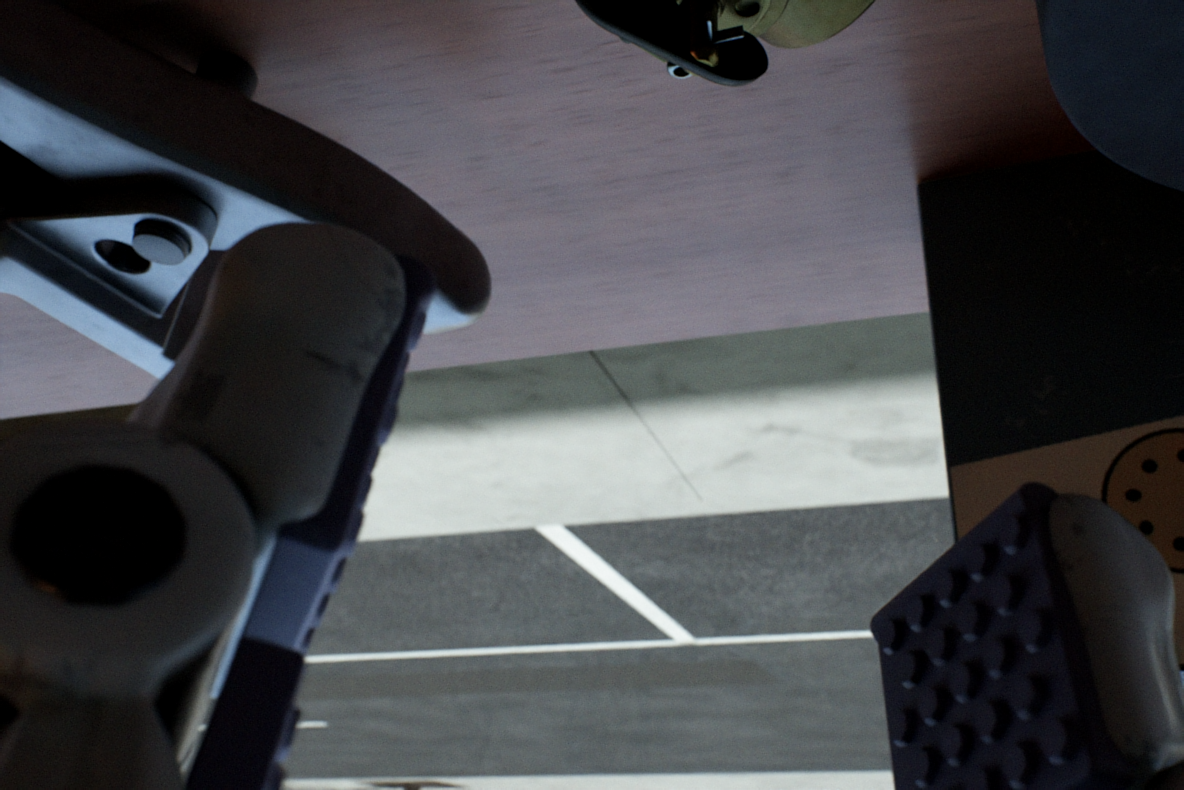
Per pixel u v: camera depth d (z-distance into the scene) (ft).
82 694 0.174
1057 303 0.968
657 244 1.171
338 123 0.991
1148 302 0.941
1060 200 1.001
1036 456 0.928
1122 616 0.272
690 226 1.138
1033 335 0.965
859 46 0.893
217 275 0.237
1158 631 0.278
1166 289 0.939
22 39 0.758
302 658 0.191
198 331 0.236
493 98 0.957
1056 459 0.921
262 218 0.843
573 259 1.200
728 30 0.491
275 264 0.237
